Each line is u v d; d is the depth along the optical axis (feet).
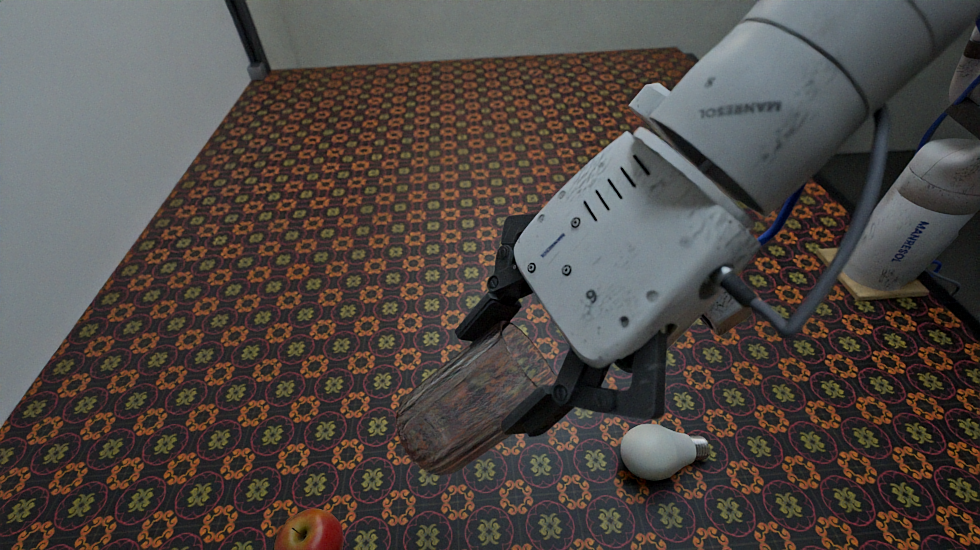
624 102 3.717
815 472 1.623
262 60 4.233
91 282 2.312
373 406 1.852
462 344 2.057
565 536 1.500
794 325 0.592
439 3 5.532
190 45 3.321
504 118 3.579
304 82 4.179
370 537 1.514
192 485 1.650
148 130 2.811
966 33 6.108
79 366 2.030
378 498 1.600
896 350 1.972
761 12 0.604
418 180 2.999
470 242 2.548
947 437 1.699
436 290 2.296
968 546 1.451
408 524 1.539
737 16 5.807
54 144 2.162
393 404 1.855
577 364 0.762
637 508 1.554
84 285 2.269
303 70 4.382
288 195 2.918
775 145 0.586
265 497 1.613
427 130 3.476
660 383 0.702
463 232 2.611
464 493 1.604
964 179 1.731
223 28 3.810
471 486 1.620
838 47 0.544
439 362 1.992
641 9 5.691
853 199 6.575
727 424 1.757
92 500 1.624
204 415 1.845
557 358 1.990
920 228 1.917
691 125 0.622
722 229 0.624
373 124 3.568
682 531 1.502
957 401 1.799
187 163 3.179
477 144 3.307
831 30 0.543
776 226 0.891
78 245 2.252
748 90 0.583
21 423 1.843
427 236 2.595
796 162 0.600
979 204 1.798
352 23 5.647
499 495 1.596
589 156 3.150
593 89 3.907
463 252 2.491
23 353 1.943
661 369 0.707
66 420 1.846
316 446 1.740
